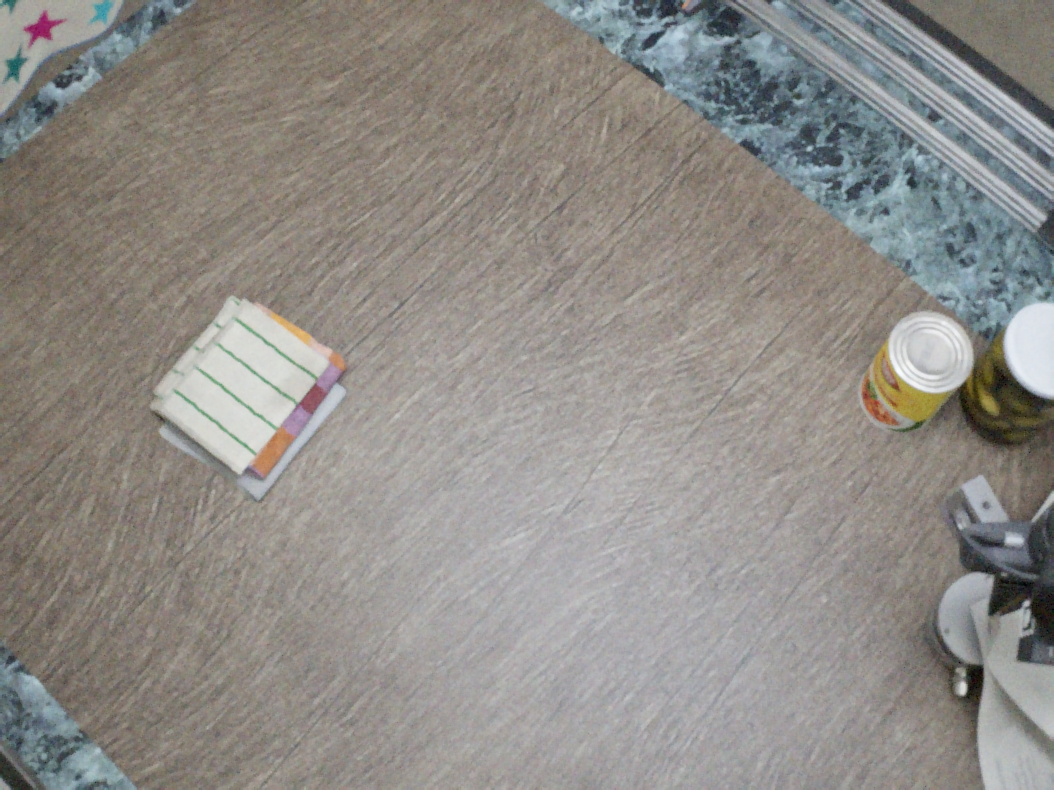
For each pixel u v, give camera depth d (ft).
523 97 4.121
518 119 4.089
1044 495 3.636
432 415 3.715
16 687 3.407
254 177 4.005
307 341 3.727
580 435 3.697
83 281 3.868
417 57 4.178
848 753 3.362
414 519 3.601
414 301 3.848
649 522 3.603
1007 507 3.622
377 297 3.852
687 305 3.851
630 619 3.501
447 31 4.219
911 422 3.618
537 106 4.108
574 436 3.695
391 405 3.726
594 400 3.736
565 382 3.756
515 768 3.349
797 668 3.451
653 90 4.137
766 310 3.848
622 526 3.598
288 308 3.837
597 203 3.977
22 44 4.019
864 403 3.708
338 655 3.457
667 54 4.198
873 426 3.713
